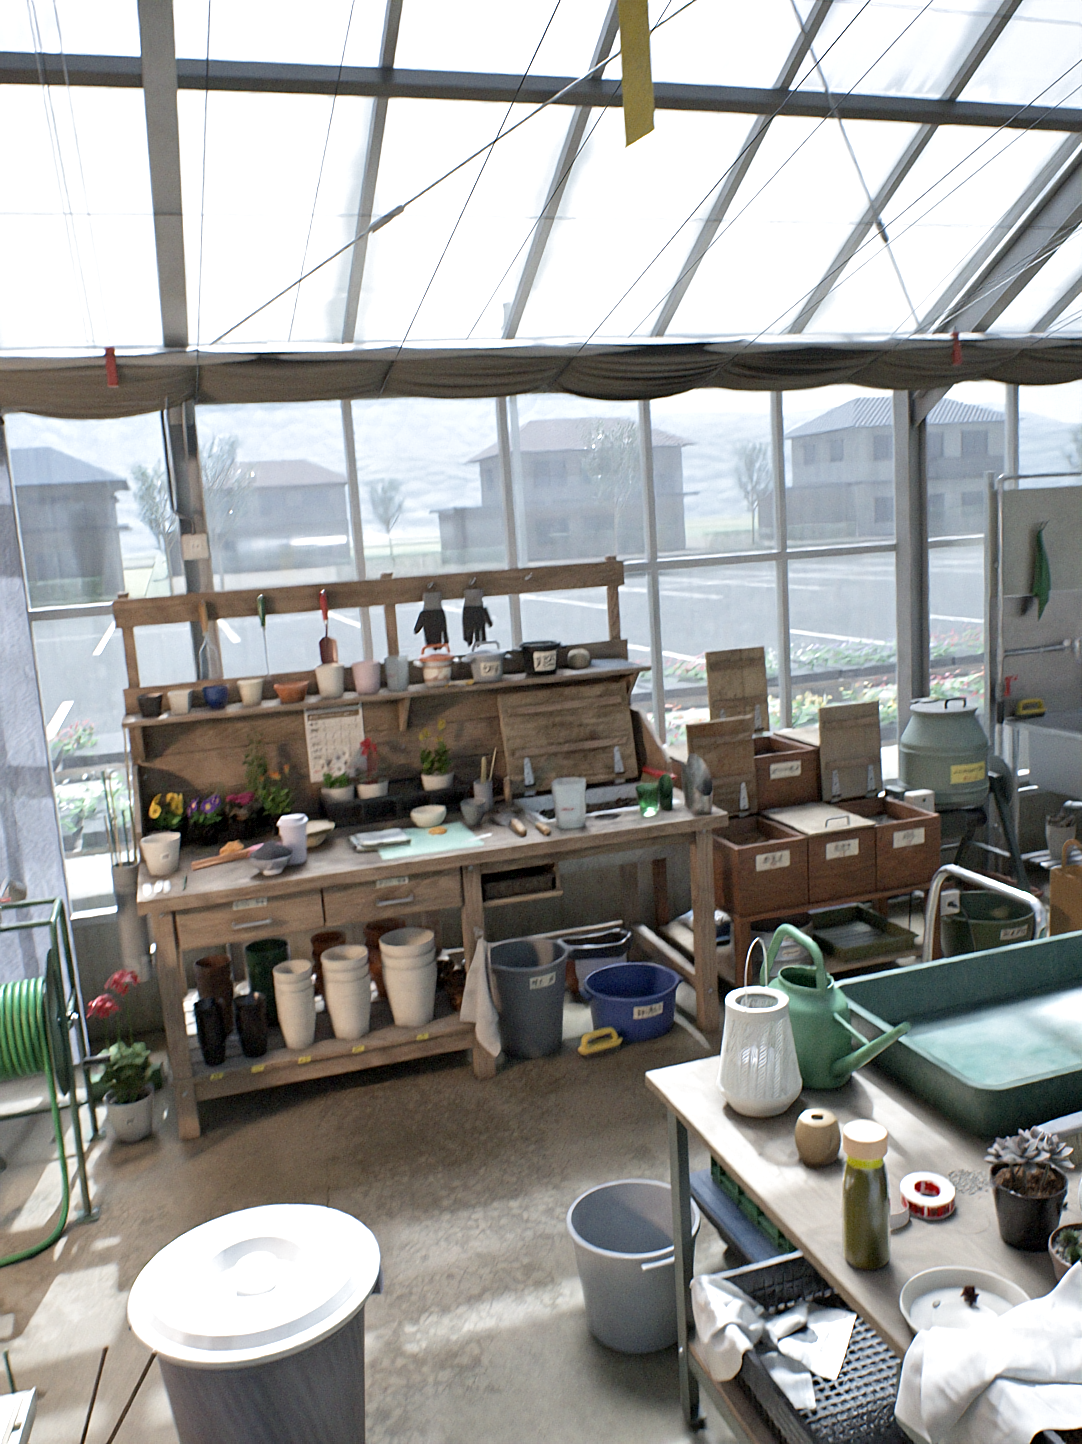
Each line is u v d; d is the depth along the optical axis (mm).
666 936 4823
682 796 4206
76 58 2864
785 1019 2033
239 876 3562
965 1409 1326
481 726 4477
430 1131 3550
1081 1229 1558
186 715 3946
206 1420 1990
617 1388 2438
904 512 5025
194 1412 1997
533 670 4355
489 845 3728
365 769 4259
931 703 4754
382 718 4354
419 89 3120
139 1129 3596
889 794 4707
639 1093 3701
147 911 3390
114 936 4323
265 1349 1931
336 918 3628
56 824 4209
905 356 4347
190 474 4126
